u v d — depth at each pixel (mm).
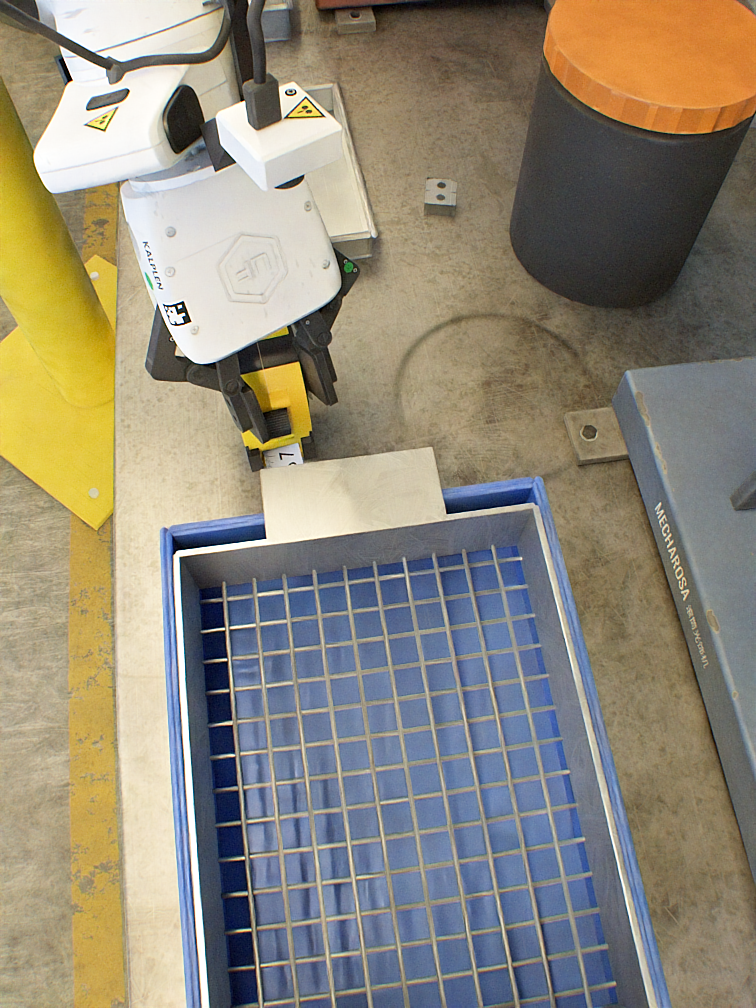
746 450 502
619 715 476
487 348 599
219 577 461
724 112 450
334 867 436
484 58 762
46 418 1543
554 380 586
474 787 417
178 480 551
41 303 1264
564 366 591
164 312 412
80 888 1172
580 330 607
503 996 404
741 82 453
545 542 427
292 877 434
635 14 484
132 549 528
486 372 589
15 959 1124
